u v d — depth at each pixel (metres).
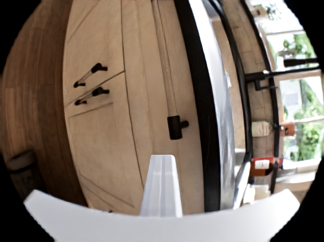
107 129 0.416
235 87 0.615
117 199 0.435
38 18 0.580
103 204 0.534
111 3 0.360
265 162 0.498
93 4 0.448
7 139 0.455
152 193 0.055
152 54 0.285
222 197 0.200
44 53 0.675
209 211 0.203
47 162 0.660
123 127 0.353
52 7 0.652
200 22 0.202
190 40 0.199
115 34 0.348
